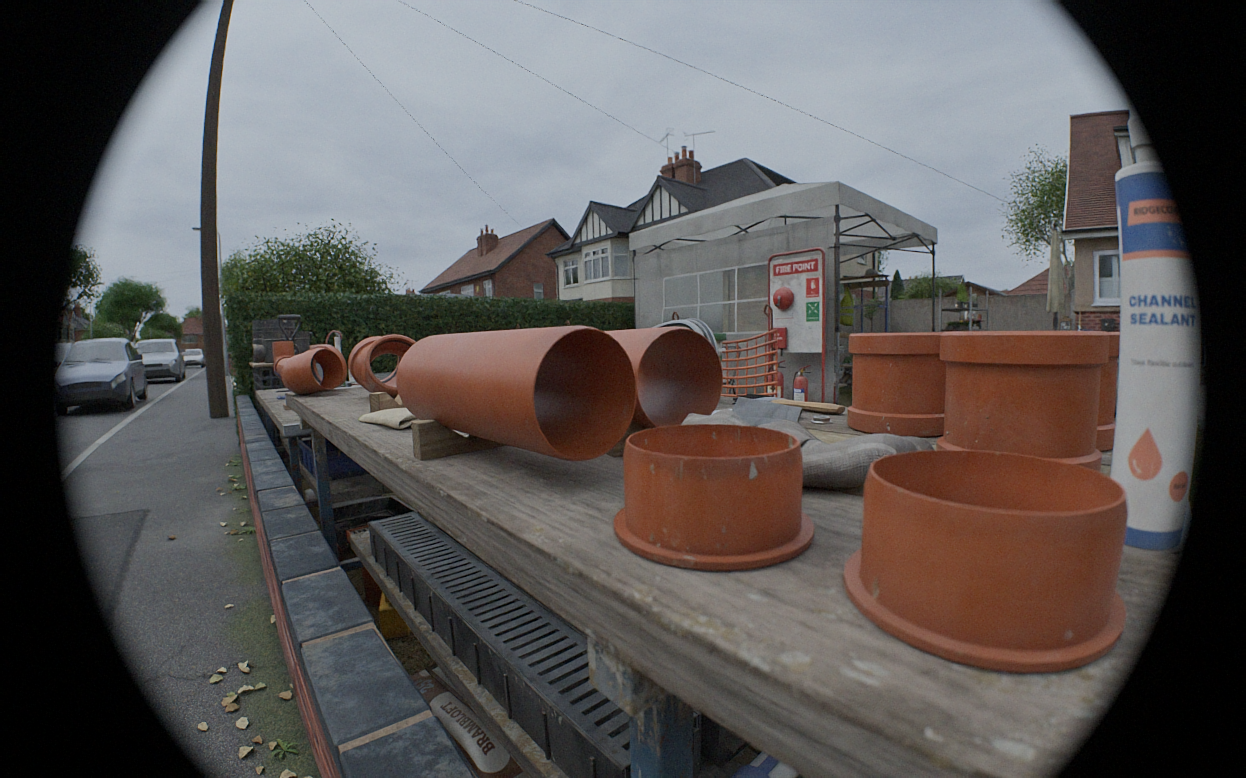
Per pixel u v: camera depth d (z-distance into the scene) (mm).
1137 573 208
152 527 2315
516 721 668
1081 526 154
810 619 207
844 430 626
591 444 432
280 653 1364
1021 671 155
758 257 5376
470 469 479
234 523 2448
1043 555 157
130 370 8387
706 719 593
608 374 454
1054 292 6361
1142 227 219
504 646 712
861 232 7189
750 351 5530
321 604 694
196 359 34976
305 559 847
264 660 1322
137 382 9016
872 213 5108
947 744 131
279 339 3326
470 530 374
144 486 3067
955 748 129
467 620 783
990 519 165
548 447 375
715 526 259
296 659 755
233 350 4177
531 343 386
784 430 516
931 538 180
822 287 4662
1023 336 340
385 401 873
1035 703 140
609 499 378
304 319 4528
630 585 244
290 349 2637
